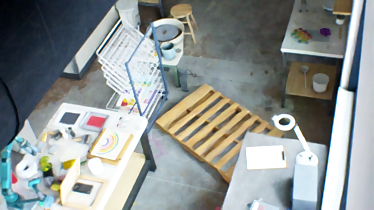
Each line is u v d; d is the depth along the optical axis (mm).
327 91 4738
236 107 4888
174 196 4289
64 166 3712
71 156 3804
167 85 5439
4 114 753
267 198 3236
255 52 5687
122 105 4713
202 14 6443
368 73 860
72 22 900
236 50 5762
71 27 900
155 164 4517
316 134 4620
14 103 766
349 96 3728
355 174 804
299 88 4821
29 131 4851
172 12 5766
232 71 5479
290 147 3541
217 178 4377
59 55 885
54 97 5533
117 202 4082
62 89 5624
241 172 3426
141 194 4351
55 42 855
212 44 5912
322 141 4546
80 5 915
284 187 3285
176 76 5263
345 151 3334
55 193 3550
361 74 1086
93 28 1038
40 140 3986
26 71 786
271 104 5002
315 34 4435
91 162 3619
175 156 4637
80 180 3612
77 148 3864
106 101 5366
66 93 5560
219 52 5774
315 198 3003
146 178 4481
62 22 864
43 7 811
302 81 4893
